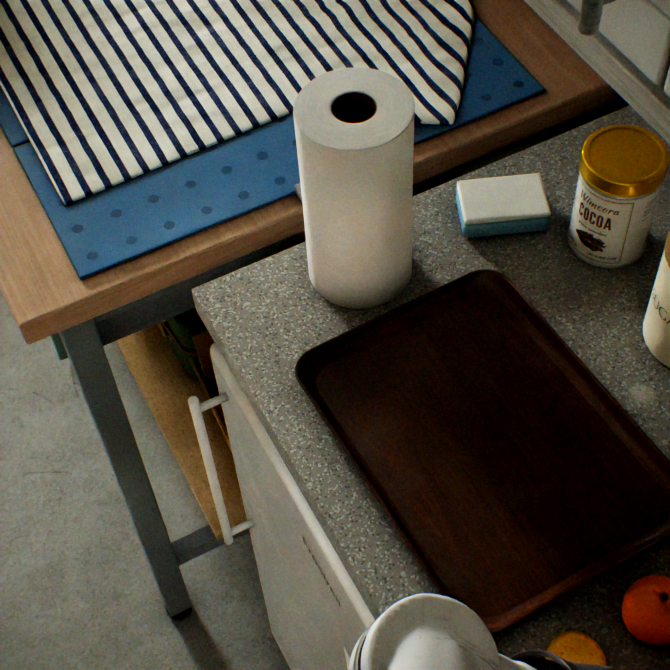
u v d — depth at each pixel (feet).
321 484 3.595
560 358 3.801
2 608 6.622
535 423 3.672
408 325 3.925
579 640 3.229
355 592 3.609
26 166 4.509
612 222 3.869
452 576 3.377
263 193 4.368
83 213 4.348
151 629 6.502
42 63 4.840
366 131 3.435
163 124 4.594
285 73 4.744
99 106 4.671
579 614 3.309
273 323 3.978
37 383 7.540
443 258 4.116
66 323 4.165
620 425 3.636
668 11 2.187
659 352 3.774
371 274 3.854
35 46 4.906
